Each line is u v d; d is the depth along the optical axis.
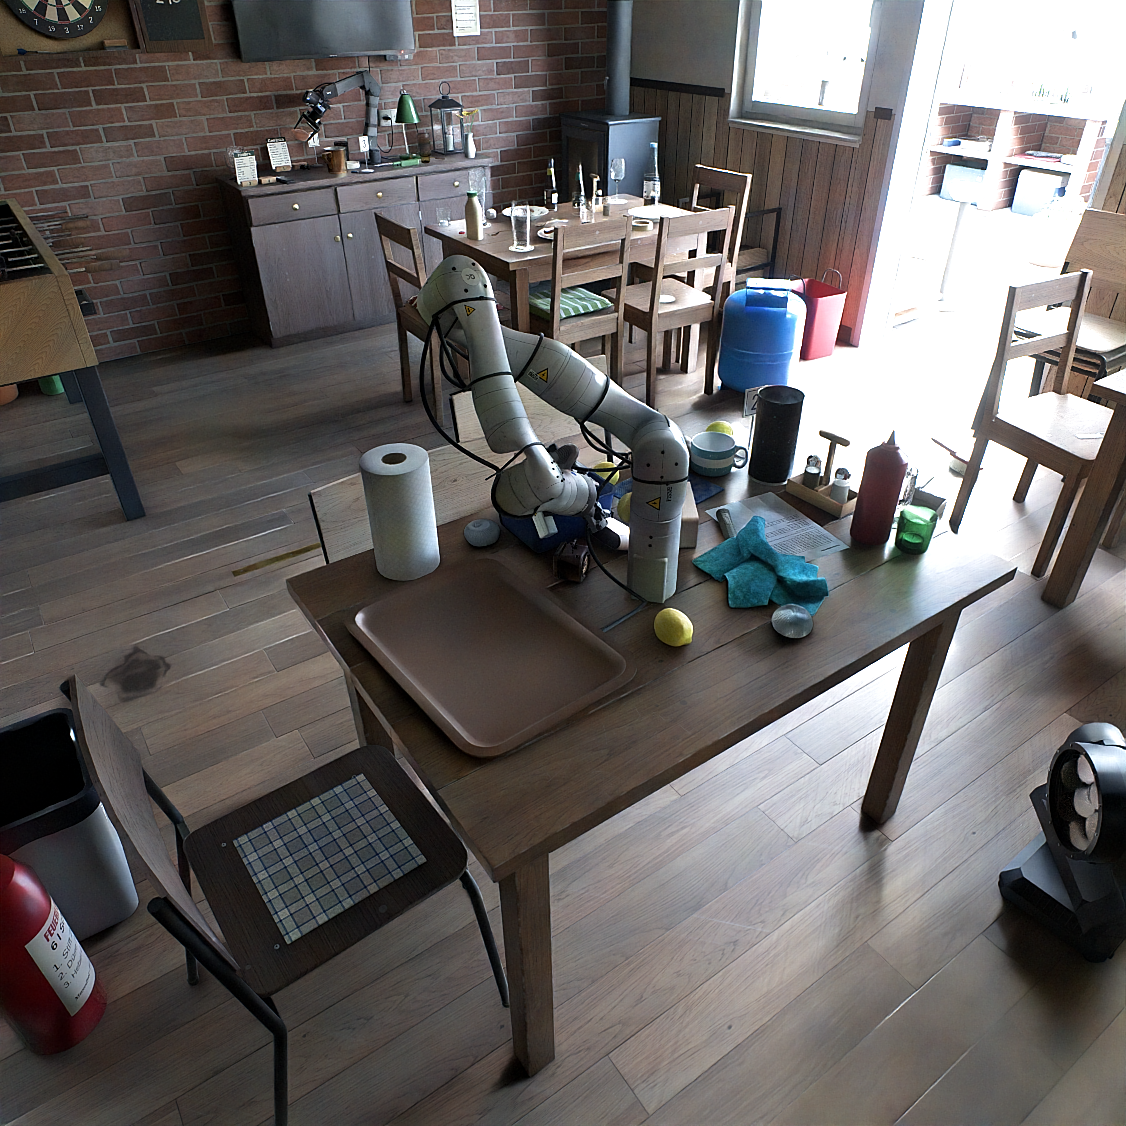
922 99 4.036
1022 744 2.263
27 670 2.542
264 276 4.459
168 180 4.379
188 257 4.606
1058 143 7.183
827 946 1.797
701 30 4.843
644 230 3.824
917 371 4.384
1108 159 3.370
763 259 4.947
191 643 2.640
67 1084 1.582
